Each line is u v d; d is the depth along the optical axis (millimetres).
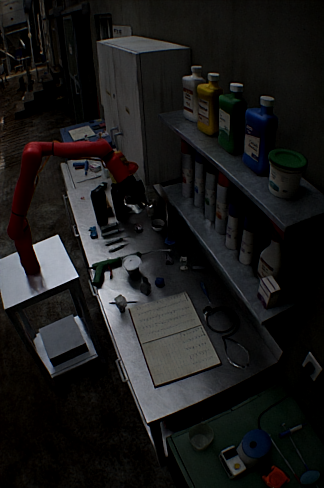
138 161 1574
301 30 659
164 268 1692
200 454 1057
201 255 1747
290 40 713
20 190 1385
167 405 1148
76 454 1756
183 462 1037
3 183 4413
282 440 1055
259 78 907
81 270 3008
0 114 7337
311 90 721
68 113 6517
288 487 900
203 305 1501
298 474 932
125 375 1995
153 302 1514
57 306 2698
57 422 1926
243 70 967
